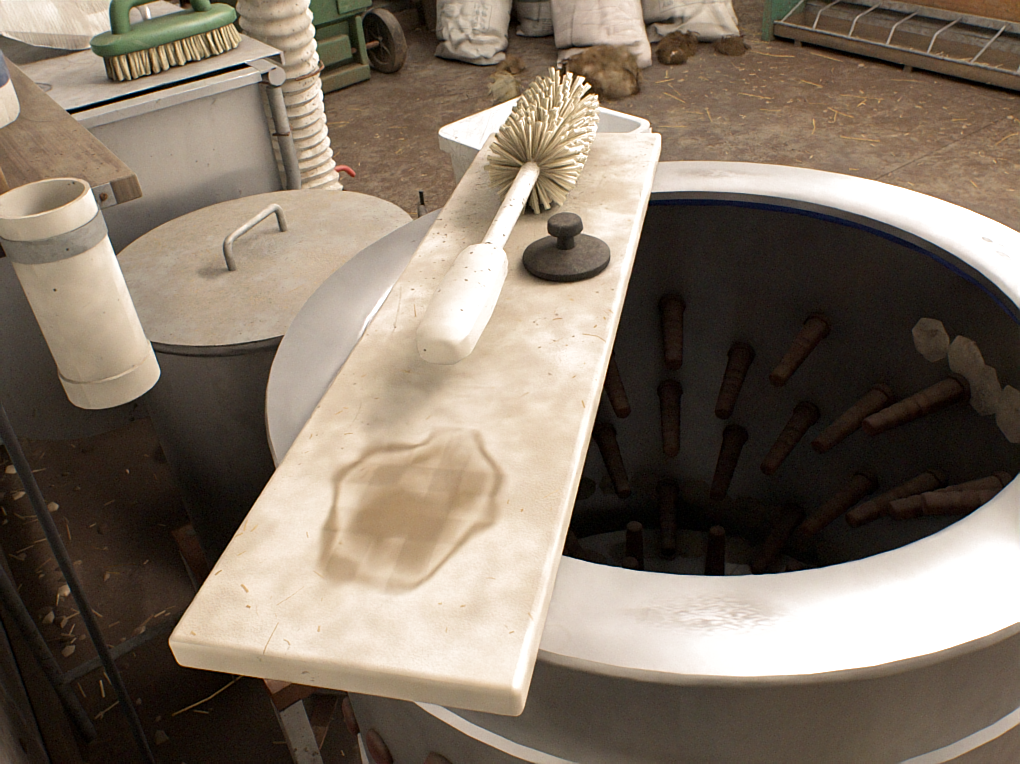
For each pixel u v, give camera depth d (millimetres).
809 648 373
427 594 389
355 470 458
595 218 662
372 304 624
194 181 1114
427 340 476
